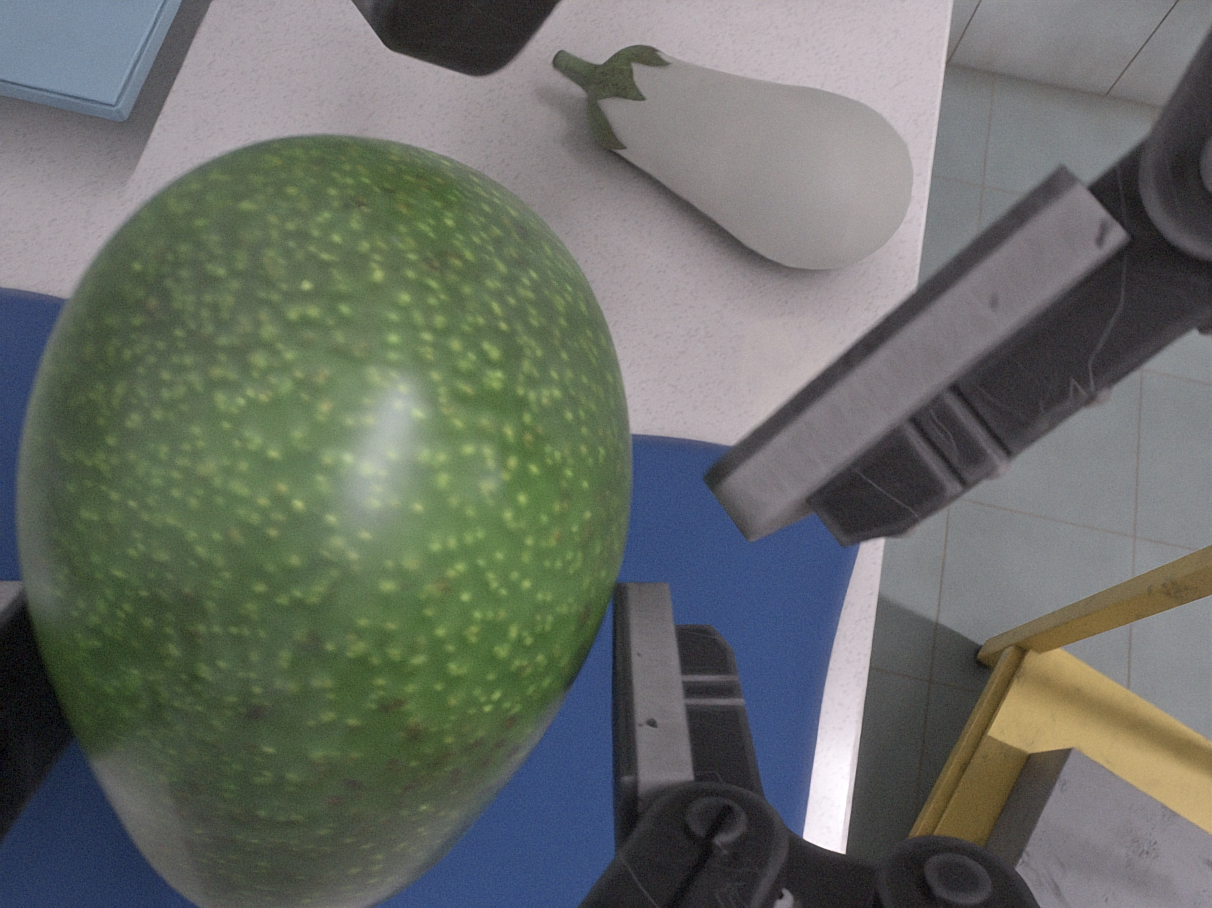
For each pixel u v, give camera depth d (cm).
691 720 10.8
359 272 9.6
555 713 12.0
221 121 50.9
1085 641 134.1
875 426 7.9
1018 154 158.5
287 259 9.6
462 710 10.2
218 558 9.2
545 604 10.4
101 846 39.7
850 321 48.8
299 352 9.2
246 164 10.5
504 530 9.8
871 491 8.4
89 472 9.5
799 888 8.8
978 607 134.9
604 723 42.1
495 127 51.5
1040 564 137.2
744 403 47.2
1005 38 156.5
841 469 8.5
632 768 9.5
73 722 10.9
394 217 10.0
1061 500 140.3
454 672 9.9
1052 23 152.1
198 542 9.2
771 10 54.7
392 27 10.2
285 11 53.2
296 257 9.6
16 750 11.8
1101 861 101.4
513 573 10.0
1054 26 152.5
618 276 49.1
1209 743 117.3
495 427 9.7
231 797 10.3
